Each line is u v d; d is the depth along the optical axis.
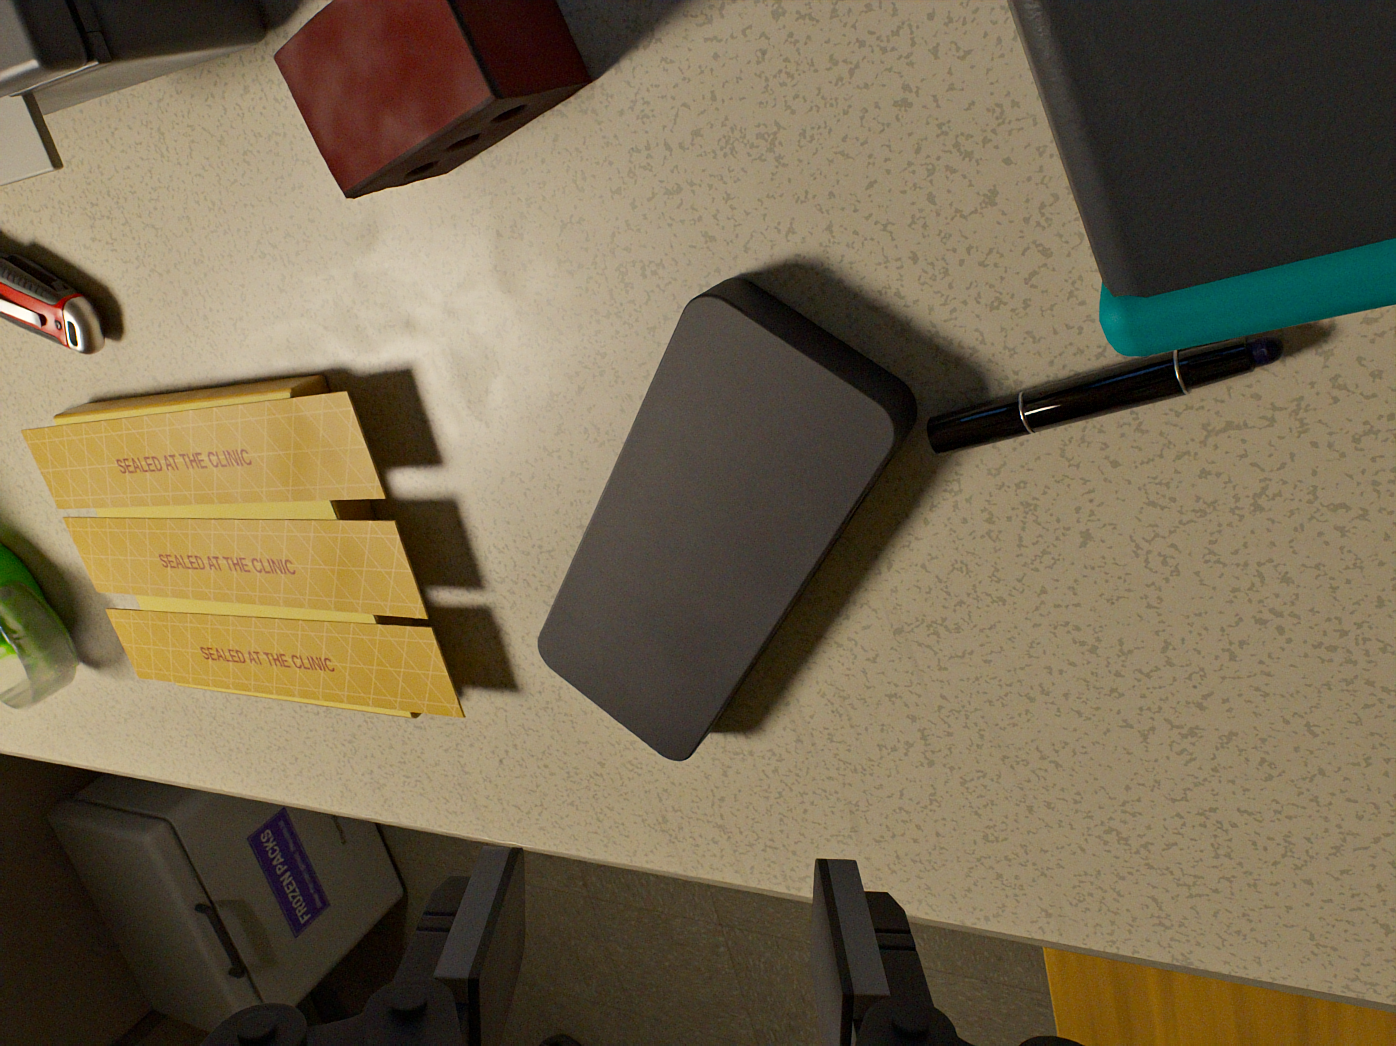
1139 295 0.145
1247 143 0.127
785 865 0.450
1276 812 0.327
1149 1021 0.613
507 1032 2.507
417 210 0.400
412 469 0.464
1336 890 0.328
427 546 0.481
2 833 2.191
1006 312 0.304
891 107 0.296
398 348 0.436
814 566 0.351
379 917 2.381
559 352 0.394
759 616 0.371
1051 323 0.299
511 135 0.364
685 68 0.322
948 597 0.354
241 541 0.517
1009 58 0.276
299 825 2.213
